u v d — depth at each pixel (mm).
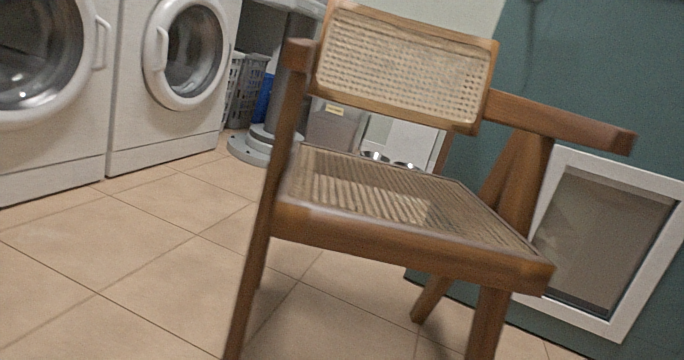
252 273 714
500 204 806
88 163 1346
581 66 1023
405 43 981
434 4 2539
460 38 984
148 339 835
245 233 1353
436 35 983
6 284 878
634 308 1081
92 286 938
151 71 1426
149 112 1535
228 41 1787
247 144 2161
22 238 1037
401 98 983
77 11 1093
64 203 1244
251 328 941
